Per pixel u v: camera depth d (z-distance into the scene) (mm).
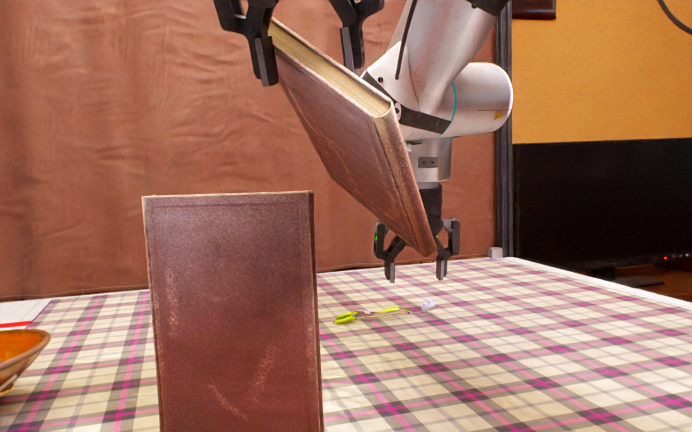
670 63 2314
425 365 740
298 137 1385
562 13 2152
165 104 1272
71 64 1222
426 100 696
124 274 1289
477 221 1525
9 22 1173
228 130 1331
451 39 646
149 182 1281
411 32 662
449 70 673
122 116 1260
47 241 1225
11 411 646
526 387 657
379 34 1398
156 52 1256
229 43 1312
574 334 842
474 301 1060
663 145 1994
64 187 1236
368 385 681
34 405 660
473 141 1500
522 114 2147
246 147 1339
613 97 2253
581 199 1921
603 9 2200
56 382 731
